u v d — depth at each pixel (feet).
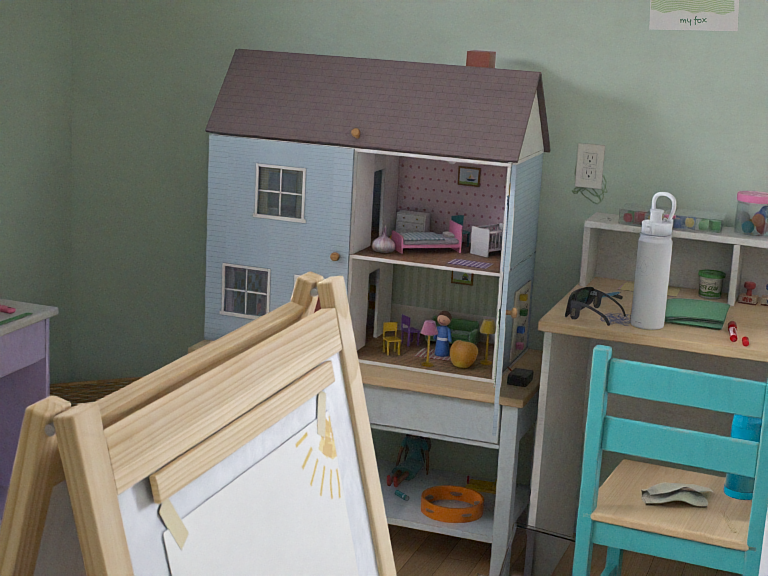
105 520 3.539
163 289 13.101
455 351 11.022
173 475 3.844
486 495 11.768
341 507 4.985
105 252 13.239
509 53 11.511
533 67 11.466
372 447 5.284
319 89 11.160
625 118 11.290
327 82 11.176
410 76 11.010
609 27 11.186
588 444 8.925
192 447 4.038
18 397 11.081
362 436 5.203
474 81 10.841
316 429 4.855
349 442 5.130
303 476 4.713
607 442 8.900
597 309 10.378
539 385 10.945
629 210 11.119
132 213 13.052
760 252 11.019
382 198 11.602
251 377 4.405
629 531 8.948
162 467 3.868
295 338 4.746
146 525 3.757
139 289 13.191
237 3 12.258
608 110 11.324
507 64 11.536
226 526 4.167
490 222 11.682
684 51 11.021
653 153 11.269
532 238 11.448
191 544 3.961
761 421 9.236
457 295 11.915
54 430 3.487
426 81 10.949
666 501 9.131
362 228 11.183
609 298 10.266
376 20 11.850
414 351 11.508
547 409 10.231
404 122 10.806
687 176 11.211
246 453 4.352
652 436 8.769
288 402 4.587
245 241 11.291
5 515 3.588
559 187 11.594
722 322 10.035
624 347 11.522
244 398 4.344
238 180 11.203
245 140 11.110
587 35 11.260
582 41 11.284
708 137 11.091
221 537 4.131
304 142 10.999
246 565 4.259
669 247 9.737
